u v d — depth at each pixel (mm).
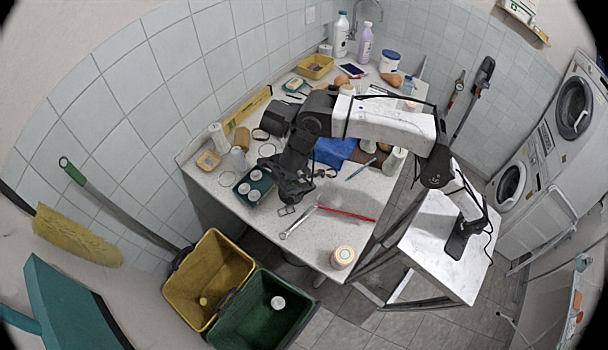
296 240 578
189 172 710
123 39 329
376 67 1035
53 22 123
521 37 595
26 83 129
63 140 293
